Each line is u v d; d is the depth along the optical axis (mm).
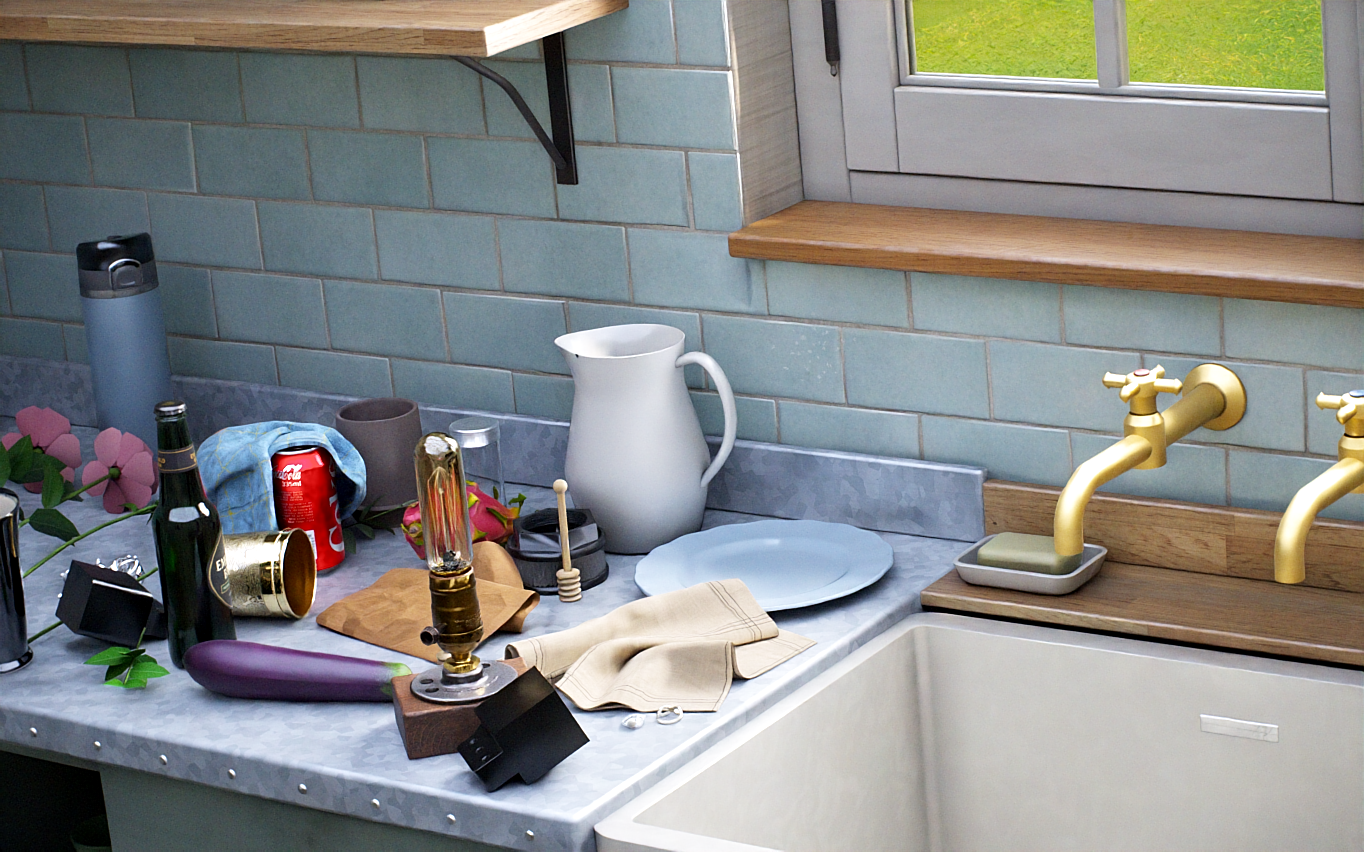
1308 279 2753
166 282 3530
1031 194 3035
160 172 3489
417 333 3353
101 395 3387
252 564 2962
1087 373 2933
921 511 3047
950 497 3025
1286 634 2745
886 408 3064
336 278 3396
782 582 2959
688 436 3061
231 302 3486
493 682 2684
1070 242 2931
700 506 3089
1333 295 2742
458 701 2655
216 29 3087
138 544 3235
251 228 3440
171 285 3527
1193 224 2951
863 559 2974
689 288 3149
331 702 2794
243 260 3459
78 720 2809
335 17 3036
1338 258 2804
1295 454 2842
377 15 3025
